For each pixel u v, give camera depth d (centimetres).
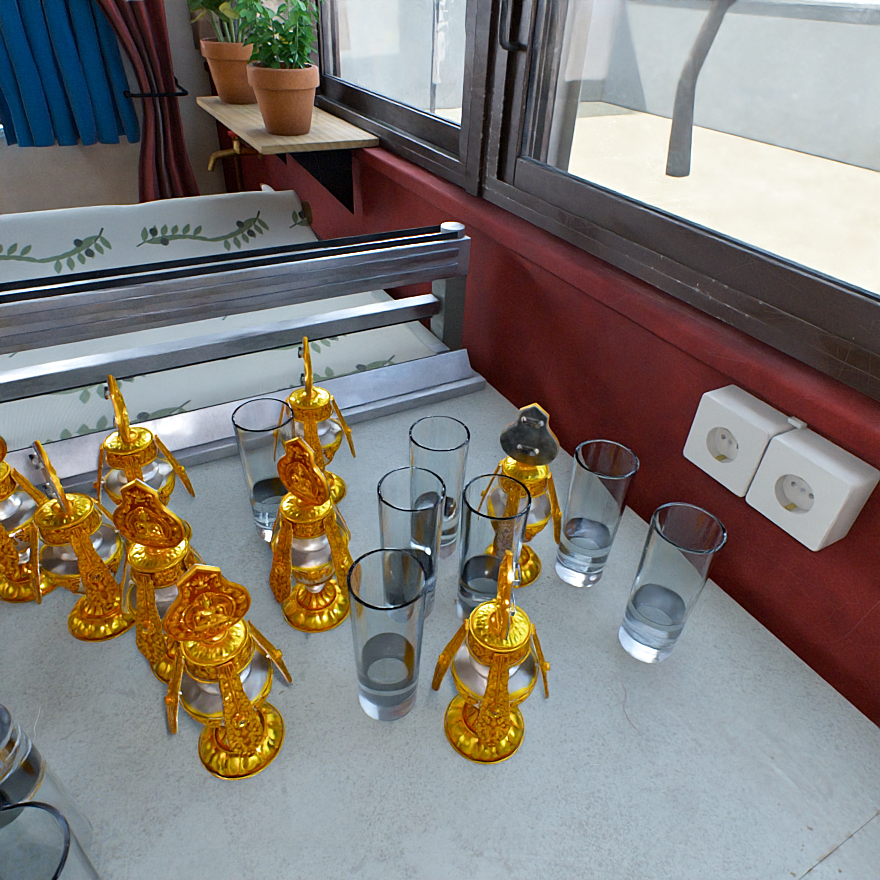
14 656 56.1
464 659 47.4
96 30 207.9
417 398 89.8
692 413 73.6
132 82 224.6
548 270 88.1
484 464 80.9
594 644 59.7
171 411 87.2
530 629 44.7
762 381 63.1
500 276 101.0
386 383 88.9
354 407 86.9
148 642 49.6
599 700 55.1
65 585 53.1
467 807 47.6
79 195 235.4
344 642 58.7
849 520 58.9
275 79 121.5
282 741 50.7
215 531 69.4
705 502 75.4
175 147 224.4
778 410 63.7
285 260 86.6
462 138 107.0
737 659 59.1
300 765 49.5
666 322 71.9
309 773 49.1
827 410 58.0
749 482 64.2
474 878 43.9
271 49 124.2
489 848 45.4
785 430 61.7
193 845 44.7
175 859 44.0
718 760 51.3
